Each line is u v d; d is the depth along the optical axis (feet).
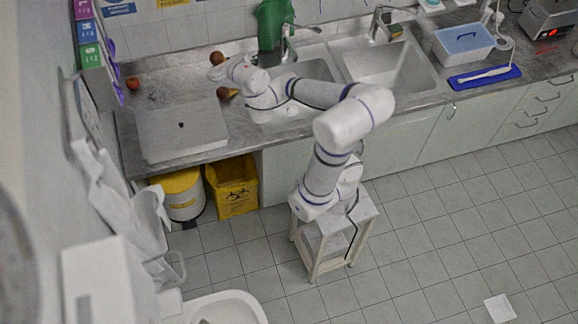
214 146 7.287
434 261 9.690
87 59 5.691
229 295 6.362
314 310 9.060
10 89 3.093
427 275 9.528
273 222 9.978
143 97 7.836
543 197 10.601
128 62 7.796
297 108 8.845
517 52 8.791
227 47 8.211
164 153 7.008
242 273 9.373
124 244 3.246
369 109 4.880
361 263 9.595
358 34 8.845
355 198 7.331
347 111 4.820
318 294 9.225
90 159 4.234
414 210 10.280
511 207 10.430
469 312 9.178
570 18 8.669
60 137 4.038
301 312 9.029
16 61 3.367
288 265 9.502
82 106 5.163
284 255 9.608
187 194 8.956
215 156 7.310
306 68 8.603
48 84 4.088
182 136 7.180
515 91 8.894
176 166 7.202
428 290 9.368
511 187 10.698
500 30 9.081
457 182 10.701
